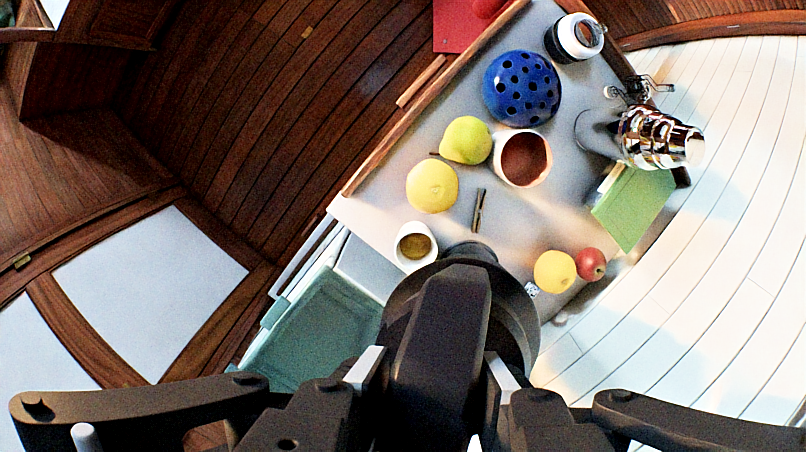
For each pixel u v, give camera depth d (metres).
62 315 0.439
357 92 1.200
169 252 0.996
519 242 0.491
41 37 0.302
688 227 0.372
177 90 1.152
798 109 0.153
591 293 0.504
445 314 0.087
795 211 0.159
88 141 0.872
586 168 0.445
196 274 1.043
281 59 1.137
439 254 0.499
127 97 1.133
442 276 0.105
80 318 0.495
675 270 0.359
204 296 1.001
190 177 1.315
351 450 0.054
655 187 0.379
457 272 0.126
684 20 0.497
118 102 1.135
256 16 1.054
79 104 0.858
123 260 0.777
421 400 0.069
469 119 0.375
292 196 1.358
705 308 0.272
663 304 0.348
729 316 0.227
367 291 0.535
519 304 0.194
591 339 0.437
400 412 0.070
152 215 1.035
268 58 1.131
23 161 0.463
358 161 1.305
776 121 0.216
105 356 0.504
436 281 0.100
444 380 0.070
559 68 0.390
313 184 1.339
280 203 1.370
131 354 0.593
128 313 0.674
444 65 0.477
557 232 0.485
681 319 0.303
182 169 1.299
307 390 0.055
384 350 0.092
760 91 0.261
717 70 0.409
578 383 0.398
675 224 0.404
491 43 0.382
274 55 1.128
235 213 1.386
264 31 1.084
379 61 1.153
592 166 0.444
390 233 0.486
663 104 0.582
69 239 0.589
